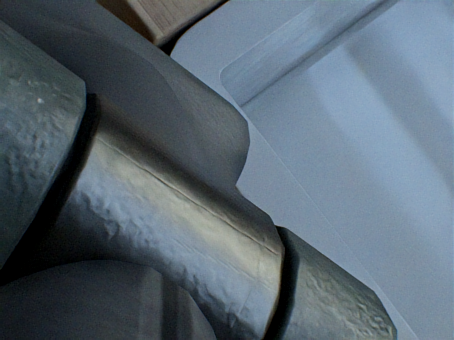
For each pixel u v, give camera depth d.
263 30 0.557
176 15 0.538
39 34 0.064
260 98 0.793
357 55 0.821
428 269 0.793
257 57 0.602
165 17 0.536
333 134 0.801
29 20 0.066
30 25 0.065
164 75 0.075
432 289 0.790
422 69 0.831
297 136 0.794
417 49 0.834
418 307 0.785
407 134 0.815
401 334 0.536
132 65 0.063
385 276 0.784
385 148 0.808
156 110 0.057
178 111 0.064
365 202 0.794
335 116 0.805
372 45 0.826
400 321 0.537
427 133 0.819
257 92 0.772
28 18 0.066
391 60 0.826
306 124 0.798
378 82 0.819
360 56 0.821
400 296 0.783
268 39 0.568
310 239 0.537
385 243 0.790
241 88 0.682
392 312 0.538
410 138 0.815
